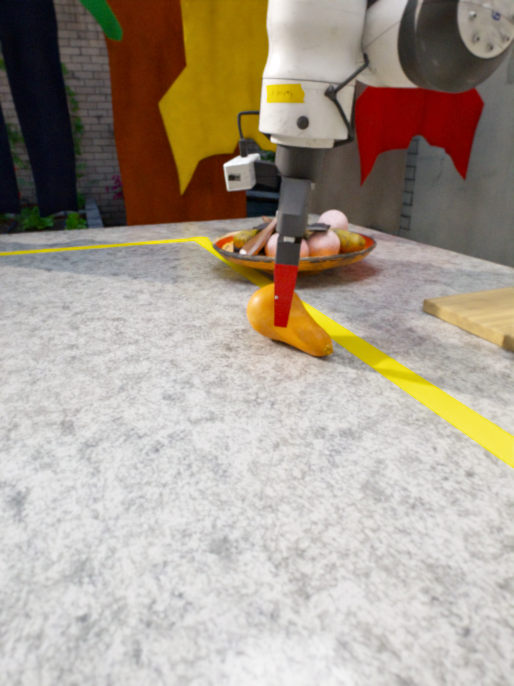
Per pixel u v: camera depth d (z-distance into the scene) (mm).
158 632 239
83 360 543
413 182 3122
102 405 448
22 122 2103
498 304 645
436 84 410
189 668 222
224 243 936
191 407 442
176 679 218
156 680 217
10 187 2161
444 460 363
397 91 2165
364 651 228
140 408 442
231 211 2538
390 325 630
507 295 681
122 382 491
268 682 216
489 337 571
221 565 276
